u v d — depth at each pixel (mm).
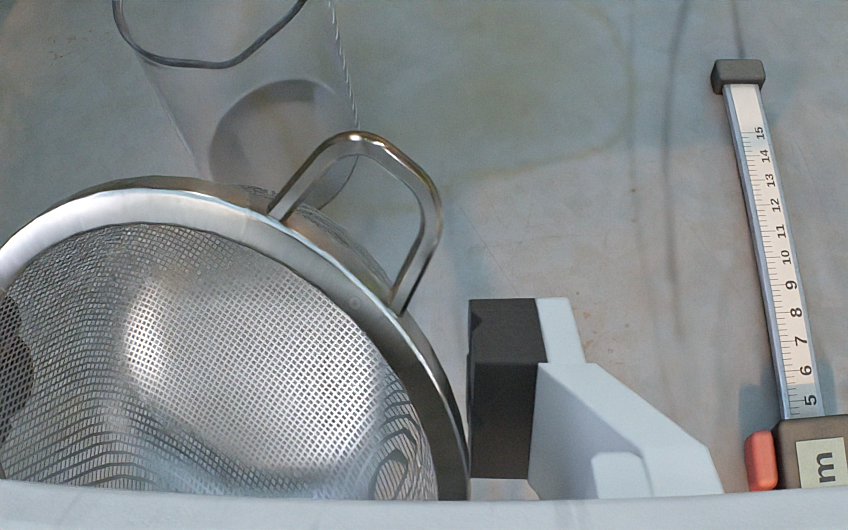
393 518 64
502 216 296
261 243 80
